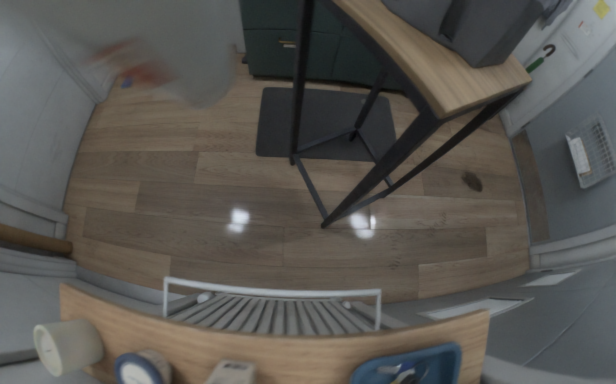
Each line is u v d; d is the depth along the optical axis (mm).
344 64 1132
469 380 178
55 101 790
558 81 745
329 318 510
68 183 1008
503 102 359
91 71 1000
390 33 240
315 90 1290
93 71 1020
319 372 186
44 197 790
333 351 195
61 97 835
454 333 202
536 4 112
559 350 138
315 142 1032
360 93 1310
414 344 198
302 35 434
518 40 194
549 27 624
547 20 564
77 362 113
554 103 831
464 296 846
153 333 184
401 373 179
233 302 642
